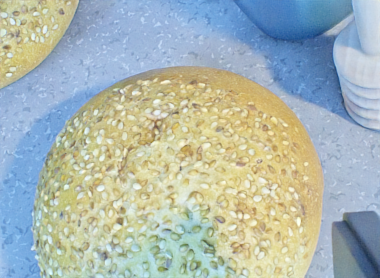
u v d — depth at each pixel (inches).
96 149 9.54
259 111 9.66
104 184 9.32
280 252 9.15
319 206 9.67
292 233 9.23
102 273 9.16
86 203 9.34
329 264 9.97
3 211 11.12
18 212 11.07
